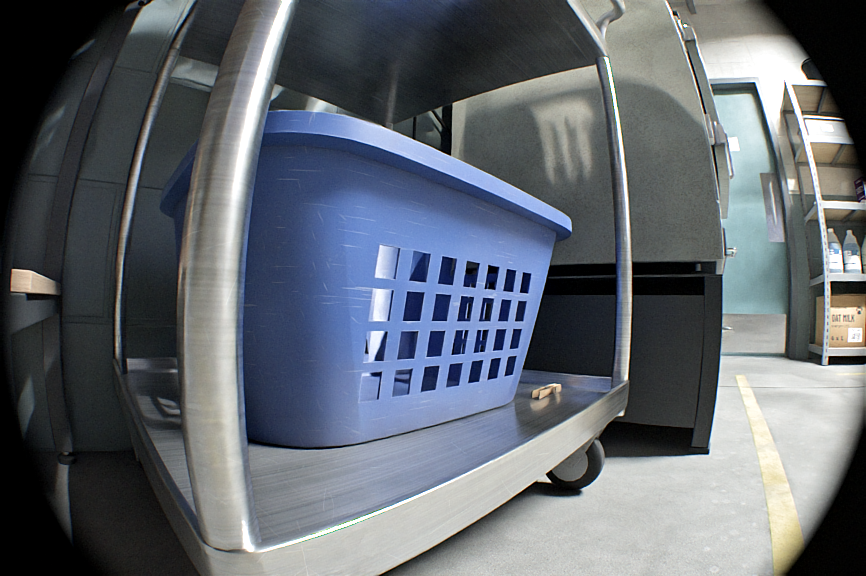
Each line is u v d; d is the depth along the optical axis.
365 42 0.537
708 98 0.668
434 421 0.373
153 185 0.534
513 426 0.380
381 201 0.284
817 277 1.540
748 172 2.104
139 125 0.492
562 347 0.819
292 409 0.276
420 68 0.623
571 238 0.824
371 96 0.726
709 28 2.055
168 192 0.314
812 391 0.901
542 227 0.460
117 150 0.466
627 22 0.708
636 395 0.708
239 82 0.111
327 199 0.255
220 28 0.435
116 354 0.429
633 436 0.766
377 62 0.601
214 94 0.111
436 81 0.669
